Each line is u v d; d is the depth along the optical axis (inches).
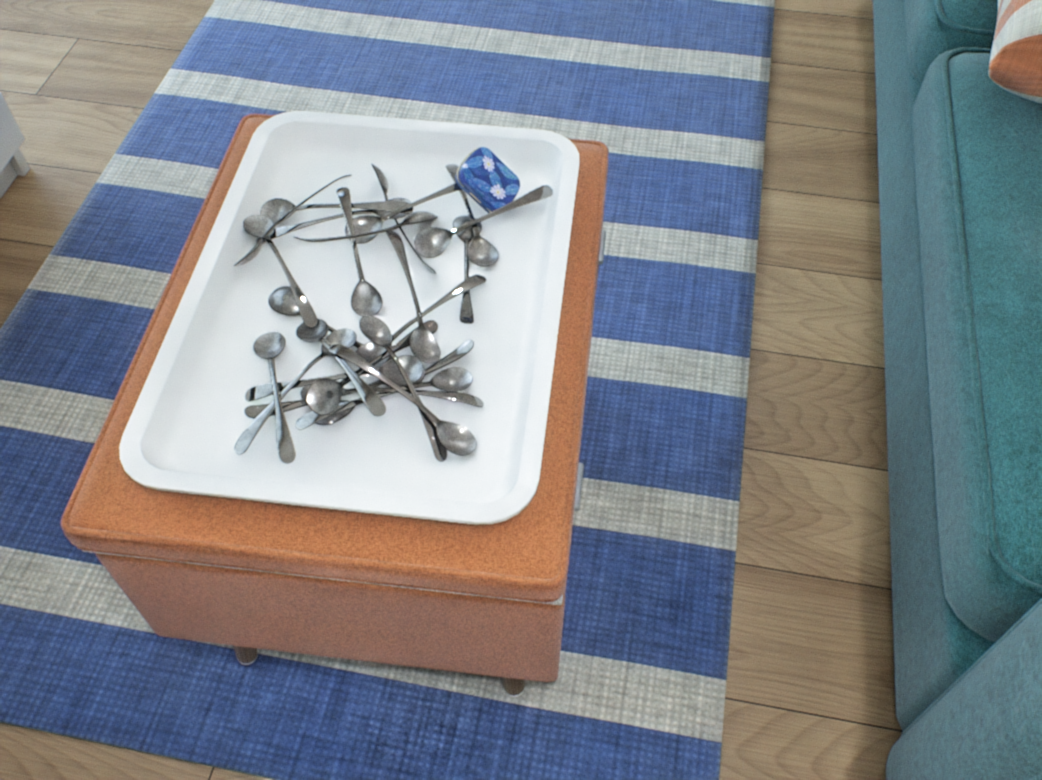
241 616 33.32
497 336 33.44
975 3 41.85
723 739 39.83
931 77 40.13
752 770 39.11
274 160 38.30
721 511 45.54
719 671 41.08
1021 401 29.42
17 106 63.59
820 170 59.87
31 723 39.86
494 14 69.11
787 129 62.12
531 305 34.14
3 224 57.25
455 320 33.86
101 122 62.64
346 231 35.41
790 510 46.03
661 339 51.62
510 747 39.27
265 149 37.79
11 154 56.97
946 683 30.68
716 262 54.82
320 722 39.86
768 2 69.64
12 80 65.19
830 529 45.44
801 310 53.27
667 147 60.64
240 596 31.91
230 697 40.49
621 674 41.02
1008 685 23.86
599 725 39.78
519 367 32.59
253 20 68.45
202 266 33.96
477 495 29.73
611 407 49.16
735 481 46.50
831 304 53.52
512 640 32.17
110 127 62.35
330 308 34.18
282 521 29.40
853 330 52.44
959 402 30.53
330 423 30.82
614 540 44.74
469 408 31.65
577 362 33.09
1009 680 23.85
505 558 28.72
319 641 34.25
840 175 59.60
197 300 33.03
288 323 33.77
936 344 33.59
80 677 40.96
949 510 29.72
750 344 51.38
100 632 42.15
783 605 43.23
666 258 55.07
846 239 56.42
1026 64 33.79
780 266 55.18
